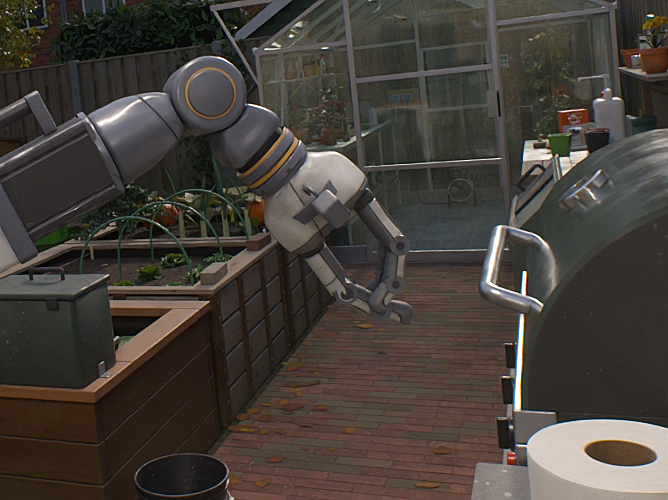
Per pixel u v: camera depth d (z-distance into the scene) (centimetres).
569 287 101.4
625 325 99.3
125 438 275.3
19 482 273.8
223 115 71.4
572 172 158.6
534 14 809.8
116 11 1220.8
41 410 267.2
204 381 339.1
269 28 1121.1
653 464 54.7
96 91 1025.1
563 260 108.1
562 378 102.7
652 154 131.2
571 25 800.1
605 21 600.4
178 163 988.0
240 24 1183.7
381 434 334.2
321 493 293.1
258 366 400.3
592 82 794.5
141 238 539.3
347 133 669.8
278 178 72.1
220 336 356.8
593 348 101.0
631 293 98.7
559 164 293.9
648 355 98.5
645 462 57.5
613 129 413.7
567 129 432.2
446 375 387.8
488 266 127.9
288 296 450.9
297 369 417.9
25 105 71.8
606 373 100.6
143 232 559.6
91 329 267.0
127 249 481.0
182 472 276.0
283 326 441.5
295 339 456.5
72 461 264.1
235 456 329.4
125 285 393.3
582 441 59.0
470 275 555.9
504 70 828.8
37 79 1055.5
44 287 271.1
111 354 277.6
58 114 1047.5
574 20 779.1
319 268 74.7
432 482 291.4
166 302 353.0
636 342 98.9
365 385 387.5
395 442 325.7
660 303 97.5
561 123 433.6
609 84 585.9
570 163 295.8
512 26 819.0
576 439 59.5
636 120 389.5
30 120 1065.9
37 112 71.6
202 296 356.0
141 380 288.9
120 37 1213.1
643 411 99.3
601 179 128.3
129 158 70.7
